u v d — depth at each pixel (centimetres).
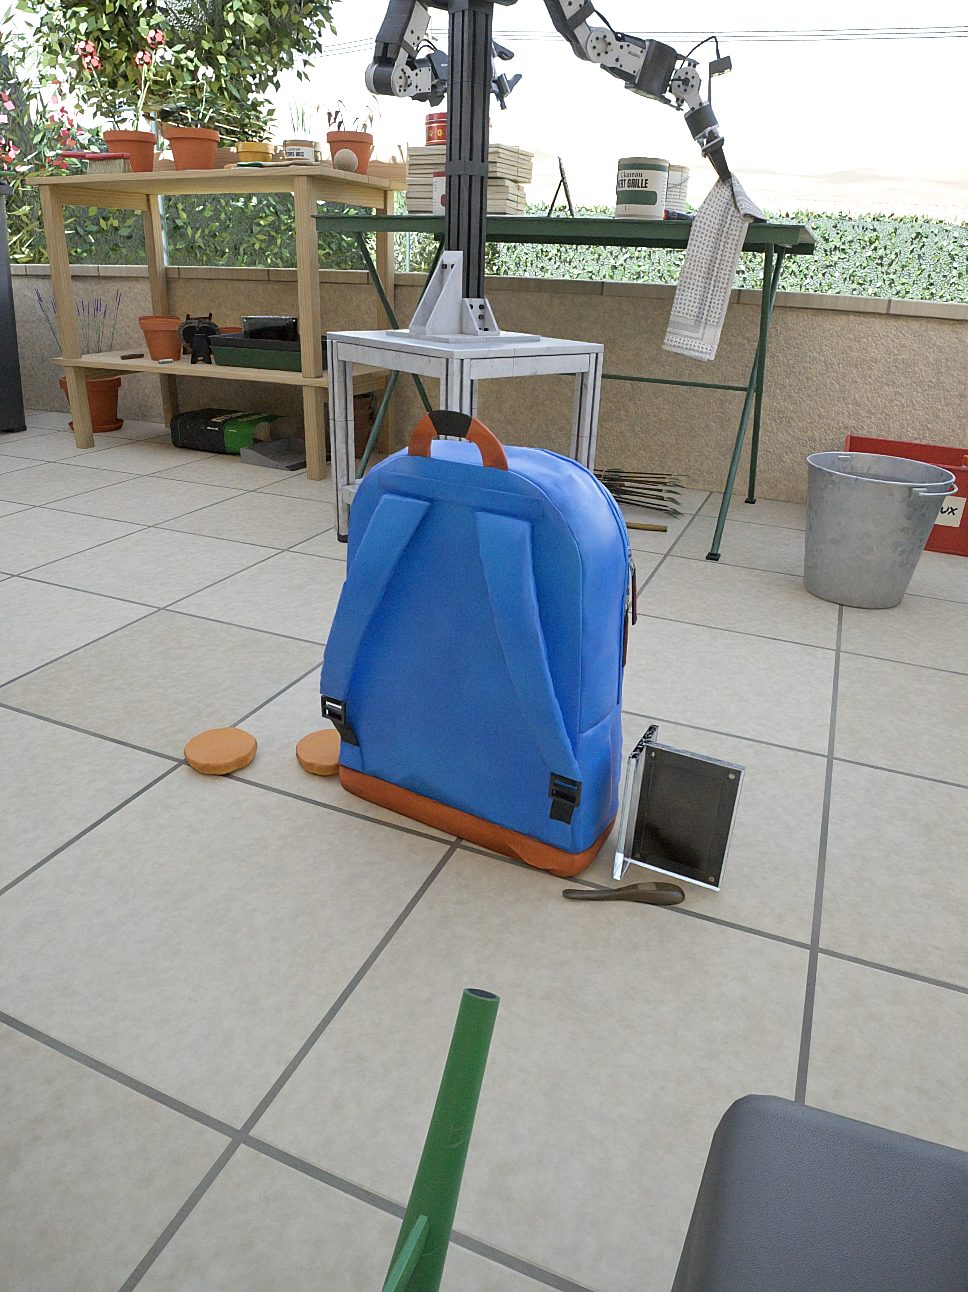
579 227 176.5
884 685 137.9
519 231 181.6
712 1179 26.3
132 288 310.1
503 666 85.7
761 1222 23.8
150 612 154.9
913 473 175.3
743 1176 25.3
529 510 77.7
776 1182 24.9
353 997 75.4
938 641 155.8
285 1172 60.1
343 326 282.7
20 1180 58.2
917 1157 25.7
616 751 93.1
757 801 106.1
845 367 228.5
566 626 80.2
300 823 98.7
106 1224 55.8
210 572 175.5
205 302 300.1
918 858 96.3
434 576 86.3
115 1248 54.4
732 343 237.6
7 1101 63.9
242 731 112.9
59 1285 51.9
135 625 149.2
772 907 88.2
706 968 80.1
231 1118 63.9
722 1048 71.6
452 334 169.7
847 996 77.2
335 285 278.1
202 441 279.3
